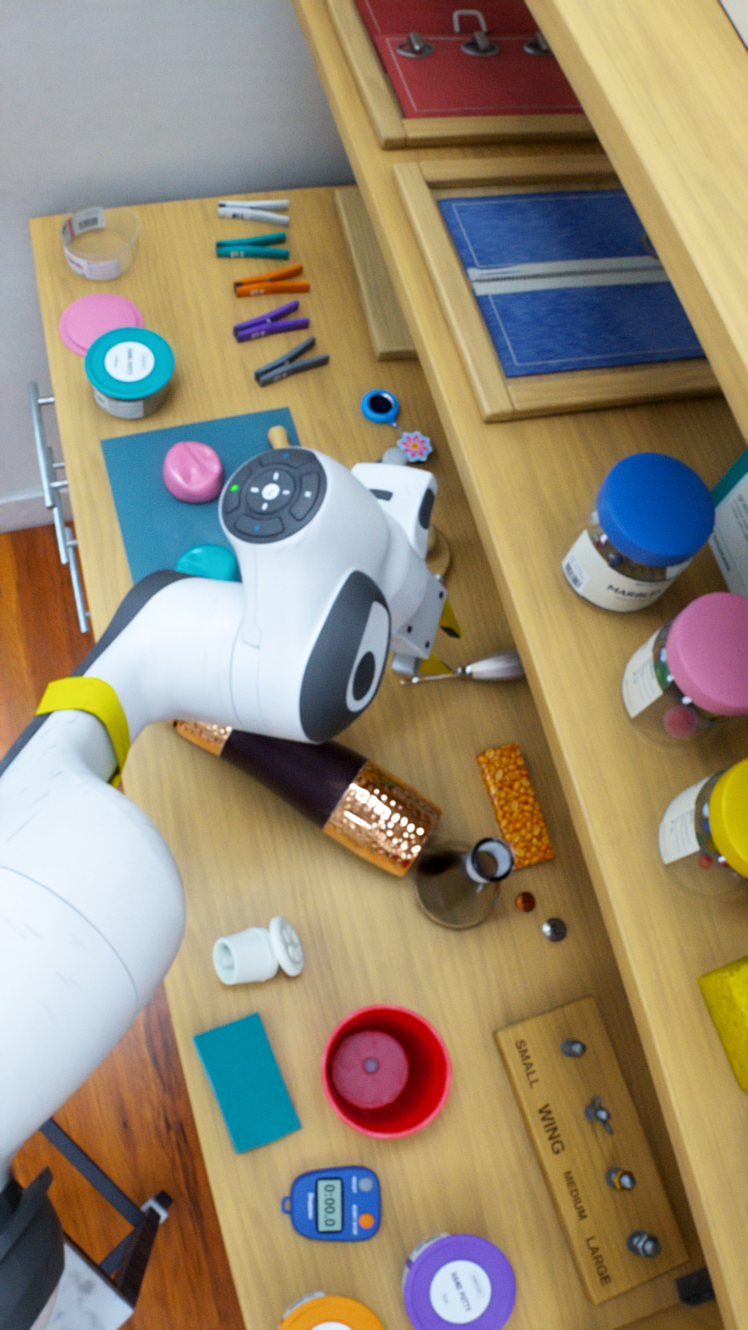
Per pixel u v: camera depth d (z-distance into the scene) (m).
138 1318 1.448
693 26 0.461
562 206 0.798
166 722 0.966
